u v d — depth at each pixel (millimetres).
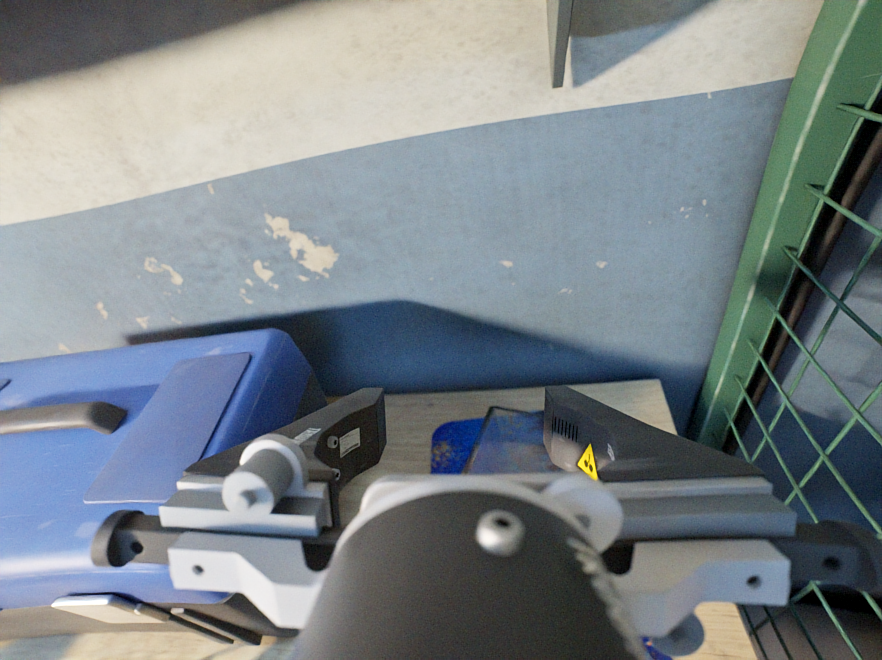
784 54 256
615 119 295
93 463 276
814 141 250
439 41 274
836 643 785
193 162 352
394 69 289
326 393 549
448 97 299
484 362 477
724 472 100
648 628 75
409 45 278
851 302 372
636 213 341
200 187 367
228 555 86
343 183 353
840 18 219
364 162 339
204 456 262
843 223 300
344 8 266
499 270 394
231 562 87
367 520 73
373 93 302
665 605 74
